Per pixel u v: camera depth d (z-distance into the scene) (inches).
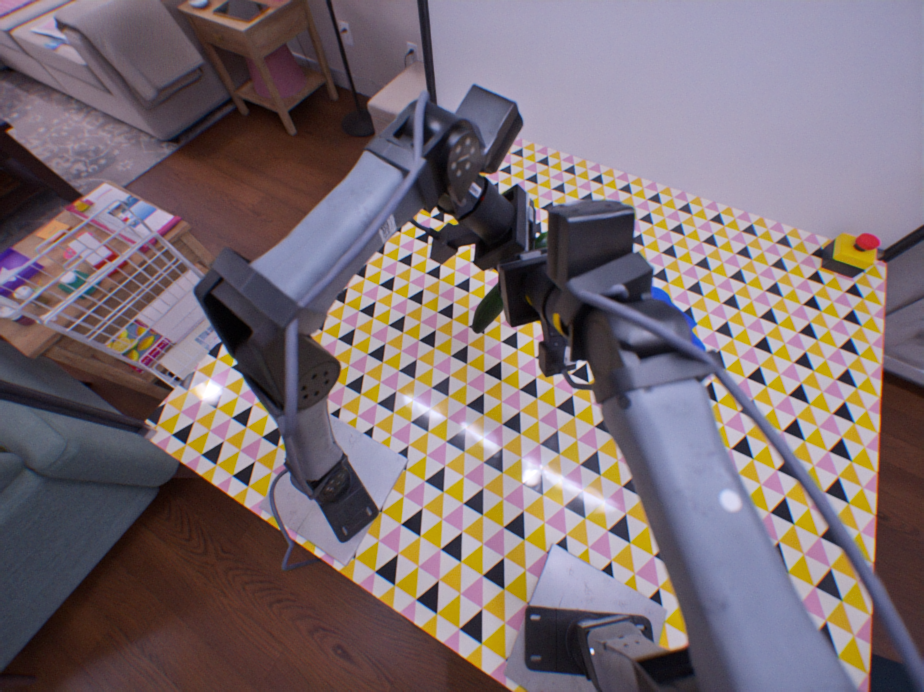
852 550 7.16
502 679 20.81
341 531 23.56
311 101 99.81
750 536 7.73
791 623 7.05
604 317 10.06
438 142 12.17
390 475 25.41
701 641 7.63
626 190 37.82
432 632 21.80
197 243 54.02
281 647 47.52
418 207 13.28
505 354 29.77
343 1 82.81
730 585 7.36
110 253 46.03
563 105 36.42
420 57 84.00
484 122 14.96
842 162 29.55
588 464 25.91
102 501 42.09
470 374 29.04
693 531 7.82
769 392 28.07
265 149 91.22
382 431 27.13
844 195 31.28
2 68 104.78
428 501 24.98
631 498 24.90
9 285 45.70
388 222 12.50
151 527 53.94
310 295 10.14
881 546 51.66
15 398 19.51
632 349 9.52
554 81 35.02
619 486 25.24
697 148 33.78
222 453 26.58
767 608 7.17
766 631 7.00
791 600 7.23
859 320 30.74
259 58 78.06
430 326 31.02
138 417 61.32
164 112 85.30
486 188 16.43
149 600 49.96
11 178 78.68
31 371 46.89
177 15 79.58
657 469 8.53
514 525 24.26
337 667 46.55
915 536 52.15
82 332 46.58
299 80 91.44
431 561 23.41
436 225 36.04
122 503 44.56
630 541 23.77
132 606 49.69
